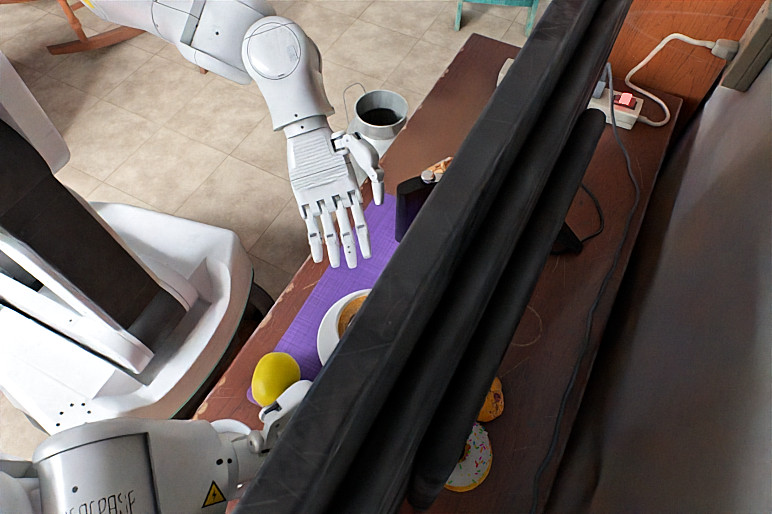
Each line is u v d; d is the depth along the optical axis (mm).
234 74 605
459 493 630
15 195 769
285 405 416
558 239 807
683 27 945
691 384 497
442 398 385
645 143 937
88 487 340
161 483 366
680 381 527
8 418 1367
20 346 1071
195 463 387
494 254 297
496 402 669
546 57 306
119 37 2160
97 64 2124
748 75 759
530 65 303
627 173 899
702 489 390
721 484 368
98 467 347
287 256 1635
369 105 1636
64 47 2021
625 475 561
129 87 2050
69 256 873
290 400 418
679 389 520
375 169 617
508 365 715
